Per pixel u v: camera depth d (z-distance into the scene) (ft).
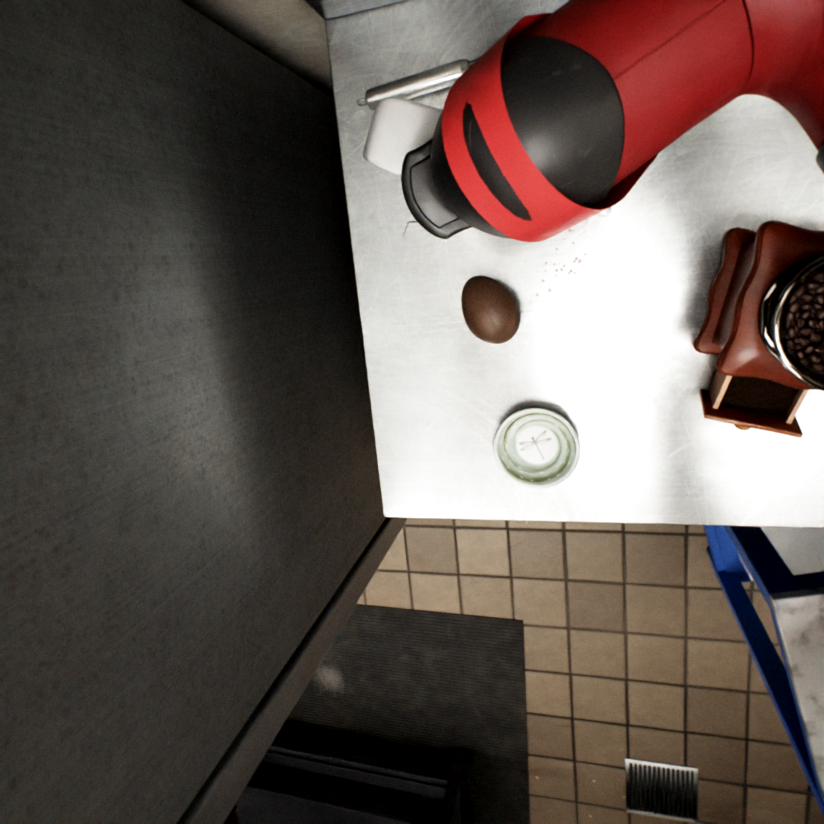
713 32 0.815
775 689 3.380
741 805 5.548
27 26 1.291
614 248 1.985
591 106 0.826
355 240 2.228
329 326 2.830
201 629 1.799
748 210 1.851
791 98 0.901
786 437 1.979
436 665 6.099
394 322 2.264
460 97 0.894
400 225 2.167
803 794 5.354
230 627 1.946
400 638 6.142
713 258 1.910
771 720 5.264
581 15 0.847
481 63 0.881
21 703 1.218
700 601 5.180
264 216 2.265
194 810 1.763
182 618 1.716
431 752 6.391
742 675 5.238
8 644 1.195
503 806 6.298
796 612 2.415
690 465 2.087
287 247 2.440
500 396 2.219
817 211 1.801
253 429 2.131
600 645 5.550
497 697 5.991
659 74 0.833
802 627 2.423
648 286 1.984
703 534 5.039
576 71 0.819
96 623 1.413
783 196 1.816
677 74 0.836
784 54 0.848
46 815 1.264
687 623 5.267
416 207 1.268
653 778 5.725
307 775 6.238
